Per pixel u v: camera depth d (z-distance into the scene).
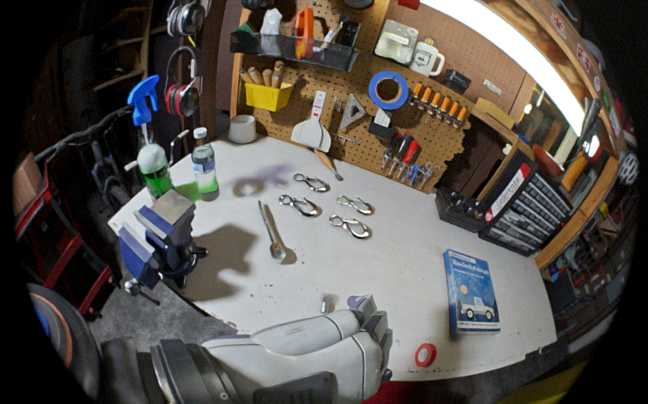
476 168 0.762
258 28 0.524
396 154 0.696
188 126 1.103
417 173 0.739
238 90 0.722
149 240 0.249
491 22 0.239
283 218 0.499
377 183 0.742
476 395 0.555
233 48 0.496
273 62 0.605
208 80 0.524
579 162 0.384
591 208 0.274
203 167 0.393
